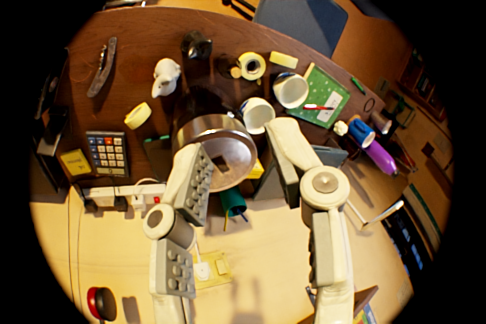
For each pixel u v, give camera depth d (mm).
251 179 573
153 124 325
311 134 521
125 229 420
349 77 379
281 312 367
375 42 943
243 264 464
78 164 290
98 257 320
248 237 539
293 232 600
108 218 418
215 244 489
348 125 539
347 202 674
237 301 373
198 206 57
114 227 408
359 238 656
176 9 173
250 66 300
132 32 173
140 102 277
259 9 401
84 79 185
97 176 354
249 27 235
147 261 380
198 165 63
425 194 1324
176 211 53
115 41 165
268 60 299
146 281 338
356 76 1245
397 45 956
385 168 501
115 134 288
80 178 330
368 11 293
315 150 428
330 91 390
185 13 184
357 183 1028
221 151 218
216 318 322
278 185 499
